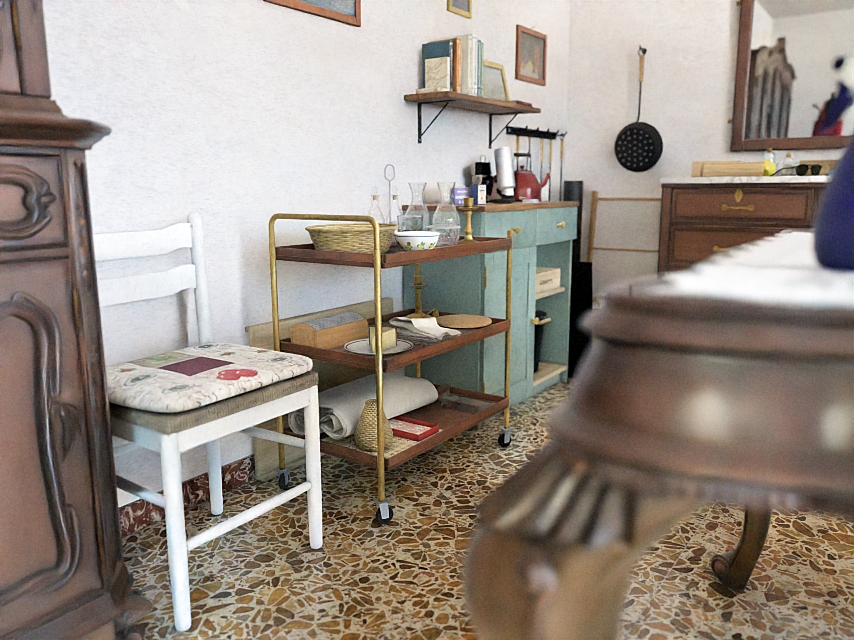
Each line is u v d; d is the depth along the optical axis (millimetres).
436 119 2780
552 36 3522
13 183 1095
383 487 1855
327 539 1800
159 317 1850
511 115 3266
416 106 2665
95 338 1292
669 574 1631
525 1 3262
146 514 1866
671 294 600
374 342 1908
